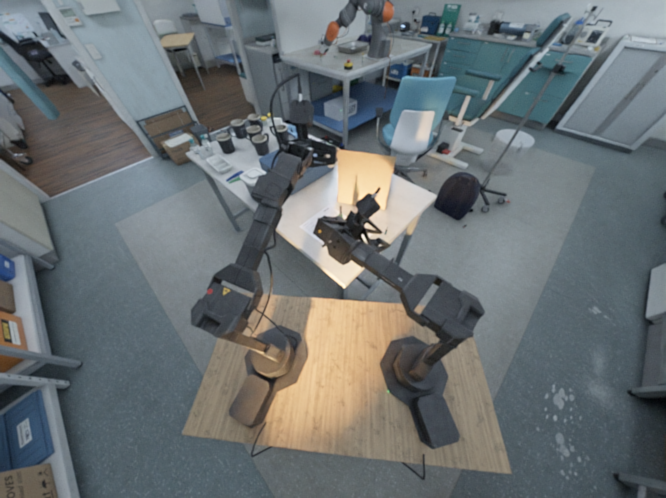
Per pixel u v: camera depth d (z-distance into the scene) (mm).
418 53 2897
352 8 2064
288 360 685
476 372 711
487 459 587
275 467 1136
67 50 4535
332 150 523
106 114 3957
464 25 3198
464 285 1734
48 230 2190
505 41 2863
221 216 2272
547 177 2533
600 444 1152
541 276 1764
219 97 4290
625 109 2619
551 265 1824
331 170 1323
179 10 4918
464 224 2123
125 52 2323
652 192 2340
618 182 2452
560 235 2013
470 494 1059
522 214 2185
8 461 1042
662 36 2392
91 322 1625
